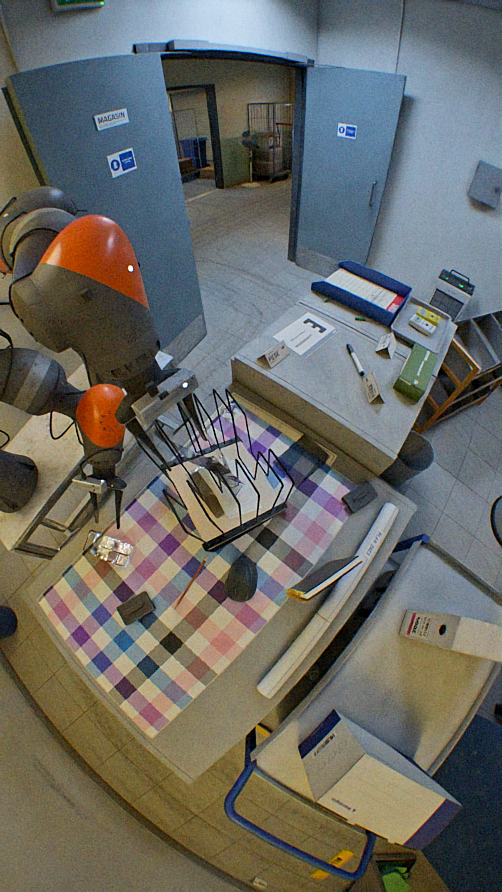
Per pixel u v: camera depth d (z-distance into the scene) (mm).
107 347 319
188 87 2660
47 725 1073
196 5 524
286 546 761
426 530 1538
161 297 1745
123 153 945
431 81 849
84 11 356
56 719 1135
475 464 1695
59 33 394
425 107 1040
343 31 827
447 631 455
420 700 534
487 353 1274
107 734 1109
